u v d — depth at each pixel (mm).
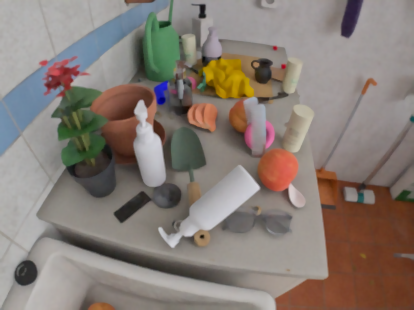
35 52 350
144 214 426
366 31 873
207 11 989
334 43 958
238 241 392
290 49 1037
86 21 471
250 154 537
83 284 509
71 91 311
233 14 977
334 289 1067
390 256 1164
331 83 1106
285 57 943
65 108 325
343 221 1362
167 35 672
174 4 988
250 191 341
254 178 489
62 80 265
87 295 530
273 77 789
